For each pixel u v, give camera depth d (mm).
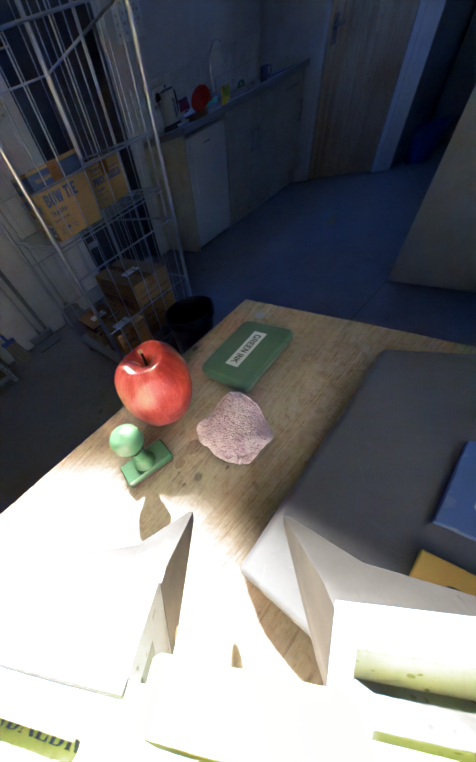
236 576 157
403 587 64
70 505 225
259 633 138
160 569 79
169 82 2160
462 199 1119
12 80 1719
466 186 1088
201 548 172
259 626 140
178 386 197
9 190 1847
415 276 1417
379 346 227
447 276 1320
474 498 110
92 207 1047
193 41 2134
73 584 74
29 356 2367
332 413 202
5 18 1581
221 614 148
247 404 209
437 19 1817
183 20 2021
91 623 62
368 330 242
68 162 926
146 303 1509
